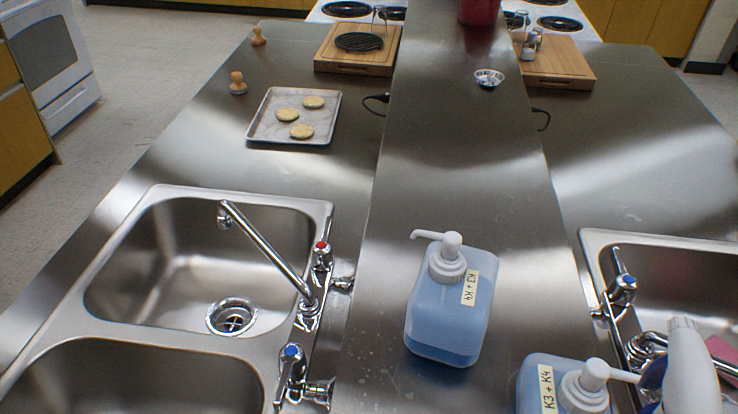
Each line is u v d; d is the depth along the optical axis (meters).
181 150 1.313
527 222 0.884
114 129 3.147
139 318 1.094
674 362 0.326
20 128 2.503
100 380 0.911
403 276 0.776
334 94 1.573
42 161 2.747
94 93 3.320
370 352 0.666
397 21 2.140
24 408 0.803
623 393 0.785
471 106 1.229
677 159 1.325
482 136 1.116
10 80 2.412
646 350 0.680
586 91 1.641
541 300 0.743
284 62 1.780
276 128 1.410
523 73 1.641
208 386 0.883
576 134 1.419
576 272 0.790
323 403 0.688
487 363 0.656
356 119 1.463
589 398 0.506
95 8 4.990
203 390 0.893
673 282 1.107
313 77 1.685
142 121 3.233
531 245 0.837
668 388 0.324
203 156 1.293
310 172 1.245
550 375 0.557
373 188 0.955
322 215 1.112
